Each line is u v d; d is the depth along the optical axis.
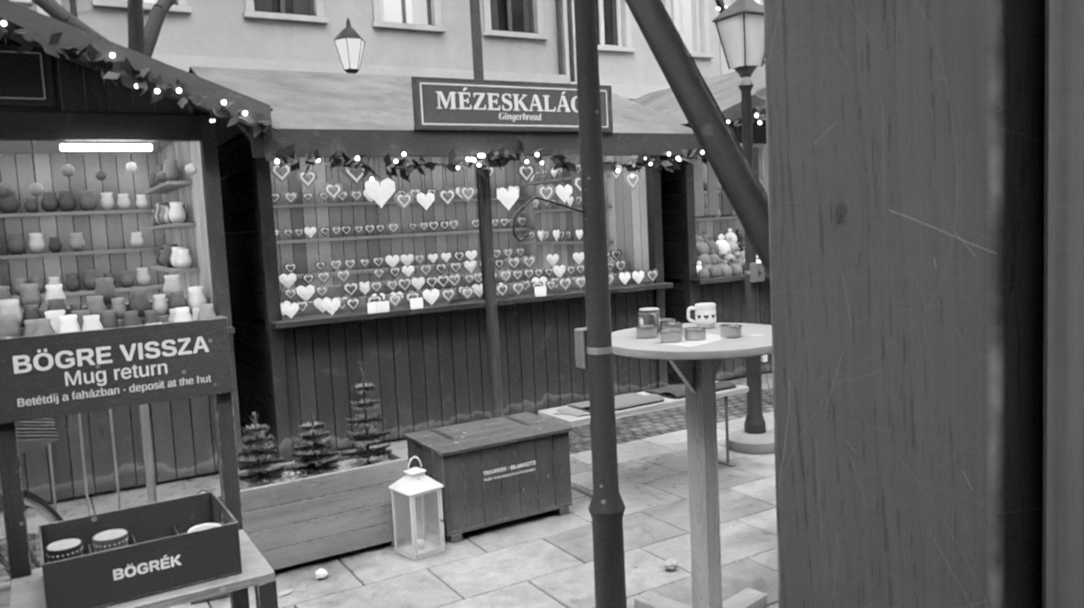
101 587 1.856
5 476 2.027
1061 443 0.192
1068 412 0.190
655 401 4.884
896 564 0.223
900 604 0.223
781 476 0.255
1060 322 0.190
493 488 4.232
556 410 4.815
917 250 0.209
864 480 0.229
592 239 2.498
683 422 6.317
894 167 0.212
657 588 3.526
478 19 5.832
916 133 0.206
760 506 4.441
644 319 3.126
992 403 0.196
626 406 4.780
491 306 6.004
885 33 0.211
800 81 0.235
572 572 3.727
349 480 3.997
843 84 0.223
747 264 5.434
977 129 0.193
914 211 0.209
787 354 0.249
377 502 4.073
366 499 4.044
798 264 0.242
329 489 3.950
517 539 4.148
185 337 2.198
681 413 6.615
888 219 0.215
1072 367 0.189
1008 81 0.190
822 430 0.240
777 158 0.245
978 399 0.199
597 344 2.524
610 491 2.563
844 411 0.233
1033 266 0.199
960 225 0.199
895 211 0.213
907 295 0.213
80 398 2.083
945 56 0.198
